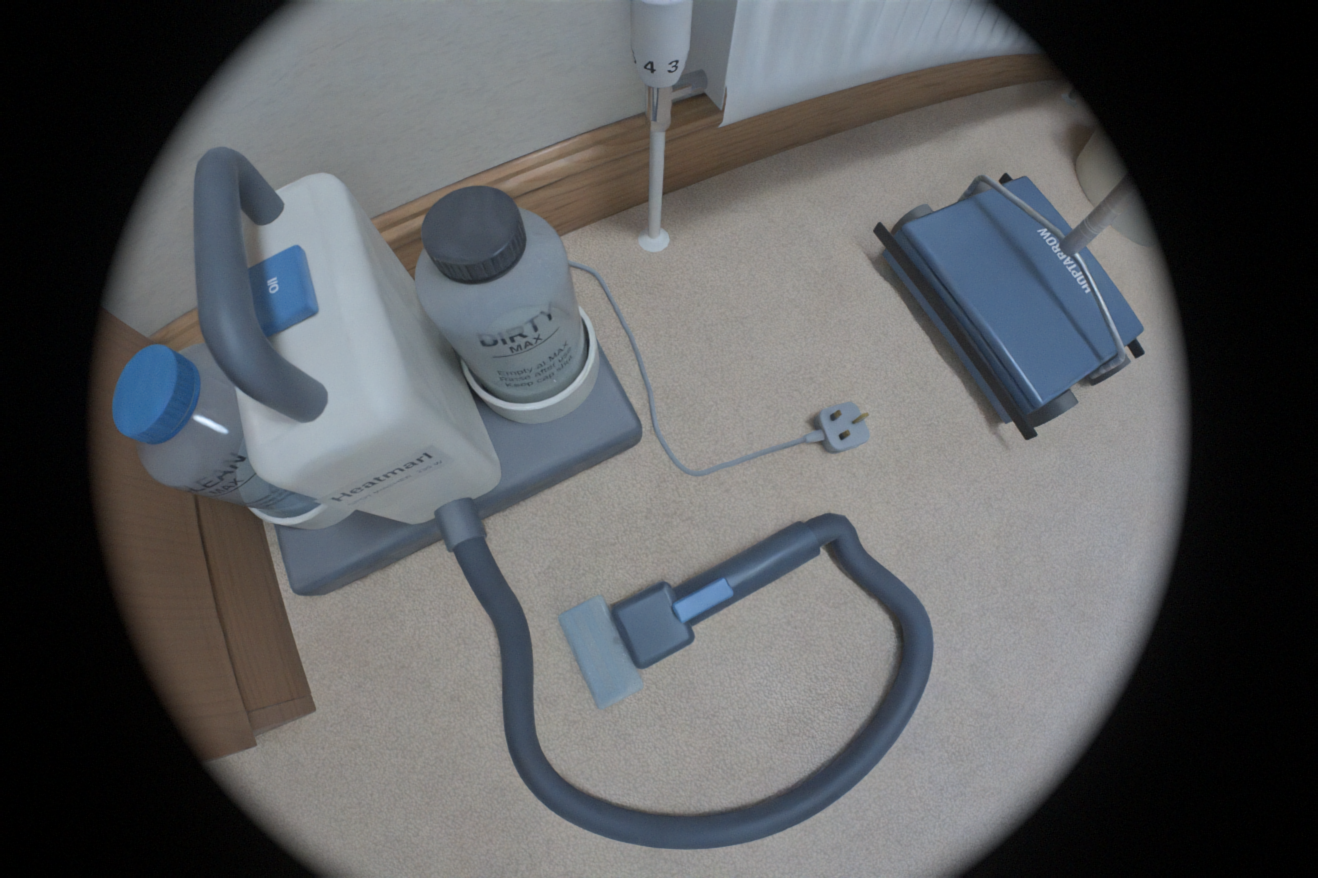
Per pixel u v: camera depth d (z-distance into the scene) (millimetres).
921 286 527
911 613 432
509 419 458
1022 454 505
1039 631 446
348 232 283
